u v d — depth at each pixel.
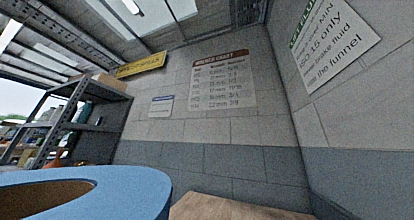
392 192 0.190
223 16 2.204
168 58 1.210
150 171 0.071
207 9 2.095
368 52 0.218
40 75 4.473
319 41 0.347
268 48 0.801
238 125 0.661
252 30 0.931
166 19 2.400
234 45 0.934
